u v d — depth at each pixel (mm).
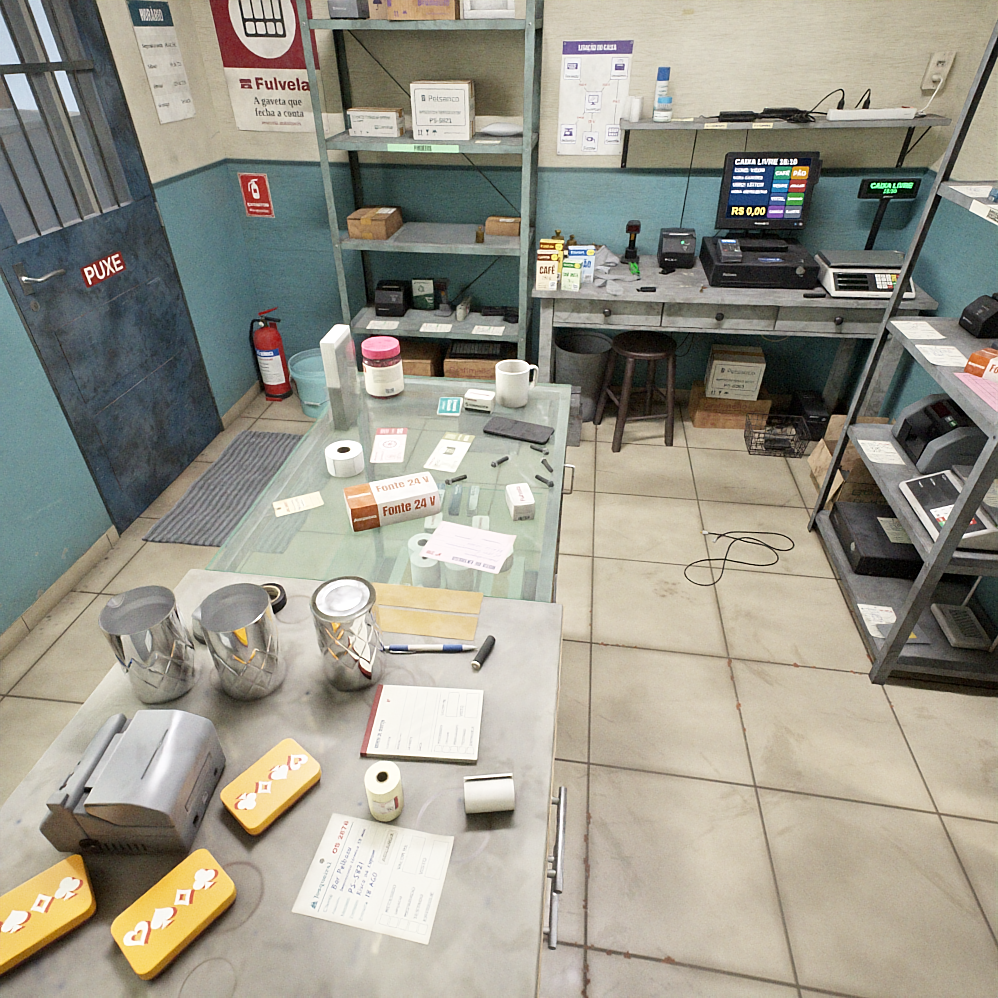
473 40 2853
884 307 2612
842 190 2980
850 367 3427
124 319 2639
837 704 2034
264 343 3508
